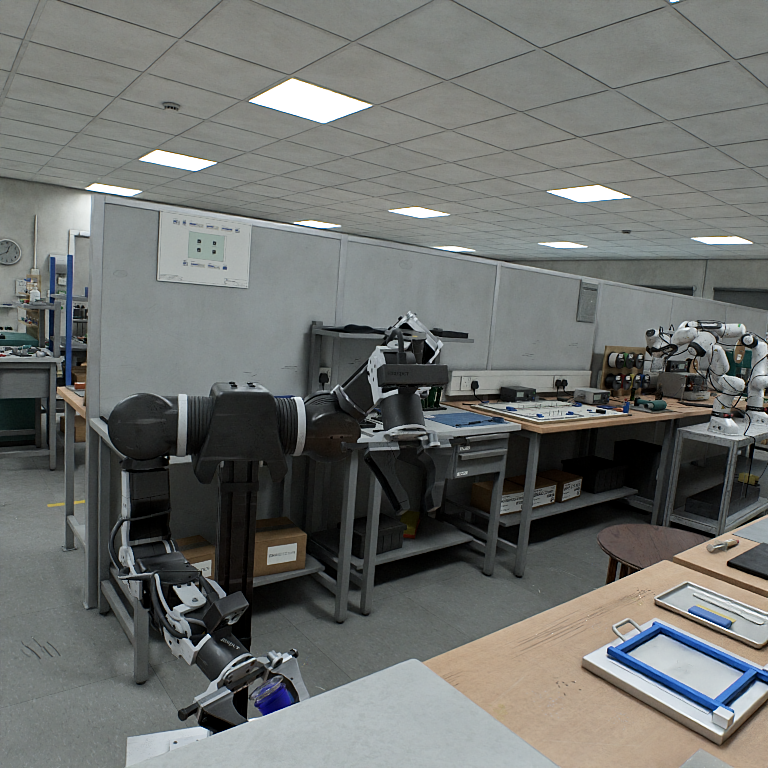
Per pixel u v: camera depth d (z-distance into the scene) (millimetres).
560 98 3154
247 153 4945
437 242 10226
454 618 2712
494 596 2959
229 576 1003
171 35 2740
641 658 1014
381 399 791
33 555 2959
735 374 5669
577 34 2423
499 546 3299
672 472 4014
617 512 4466
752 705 900
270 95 3488
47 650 2193
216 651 721
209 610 718
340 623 2586
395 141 4262
